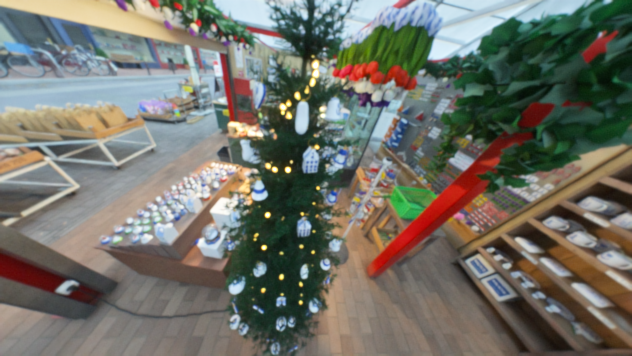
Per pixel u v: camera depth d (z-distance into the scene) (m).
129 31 1.186
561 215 1.310
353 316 1.357
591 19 0.387
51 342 1.012
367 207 1.230
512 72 0.530
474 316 1.497
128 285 1.302
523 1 1.063
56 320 1.091
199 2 1.250
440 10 1.905
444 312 1.487
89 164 2.418
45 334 1.033
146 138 3.331
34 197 1.827
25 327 1.044
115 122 2.255
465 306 1.558
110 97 5.173
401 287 1.615
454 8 1.860
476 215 1.939
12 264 0.821
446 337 1.334
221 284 1.184
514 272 1.435
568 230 1.238
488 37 0.619
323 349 1.168
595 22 0.392
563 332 1.118
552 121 0.452
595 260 1.033
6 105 3.607
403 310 1.450
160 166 2.635
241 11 2.298
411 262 1.867
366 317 1.365
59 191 1.948
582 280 1.192
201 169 1.757
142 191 2.138
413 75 0.815
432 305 1.520
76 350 1.001
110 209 1.846
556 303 1.280
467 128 0.703
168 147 3.168
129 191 2.105
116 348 1.030
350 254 1.833
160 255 0.975
